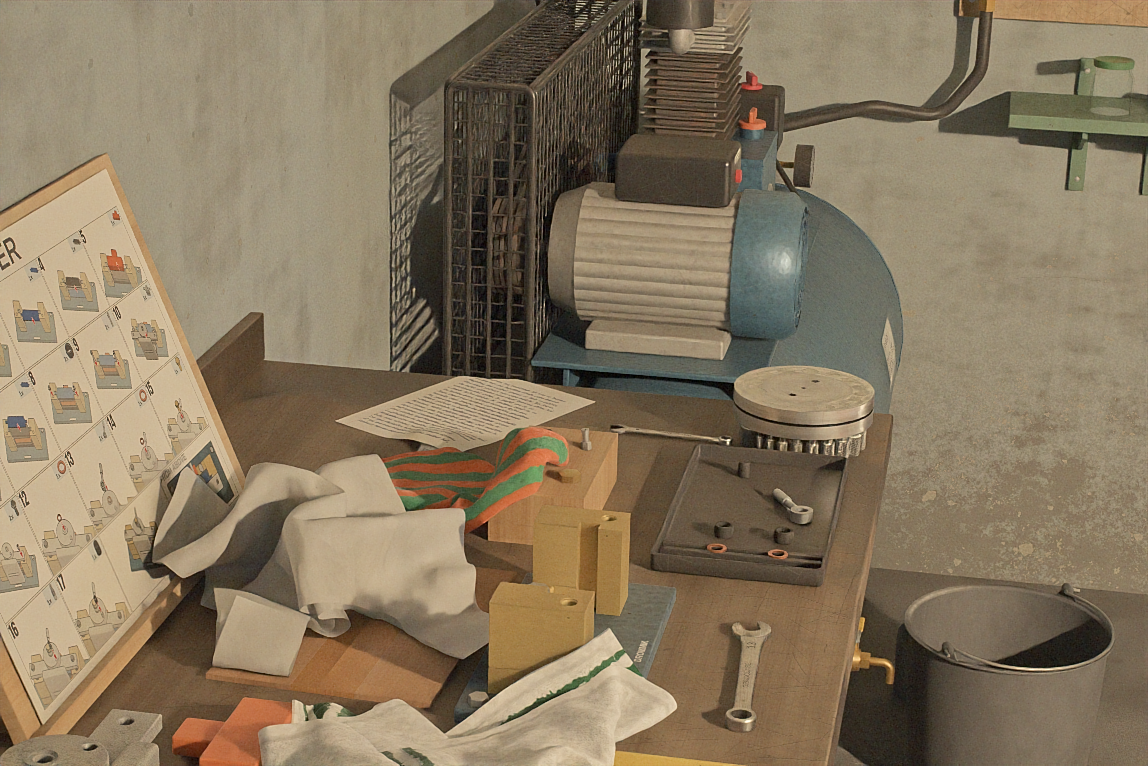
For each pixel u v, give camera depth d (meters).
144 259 1.875
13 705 1.516
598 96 3.310
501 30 3.330
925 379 3.961
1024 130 3.790
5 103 1.694
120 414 1.762
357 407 2.184
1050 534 4.008
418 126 2.902
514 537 1.881
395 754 1.474
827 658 1.692
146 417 1.801
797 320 2.787
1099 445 3.939
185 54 2.056
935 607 3.347
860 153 3.855
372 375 2.274
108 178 1.855
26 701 1.532
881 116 3.828
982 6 3.668
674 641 1.714
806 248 2.817
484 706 1.572
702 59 3.025
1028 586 4.030
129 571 1.707
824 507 1.965
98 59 1.860
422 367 3.032
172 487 1.809
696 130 3.058
